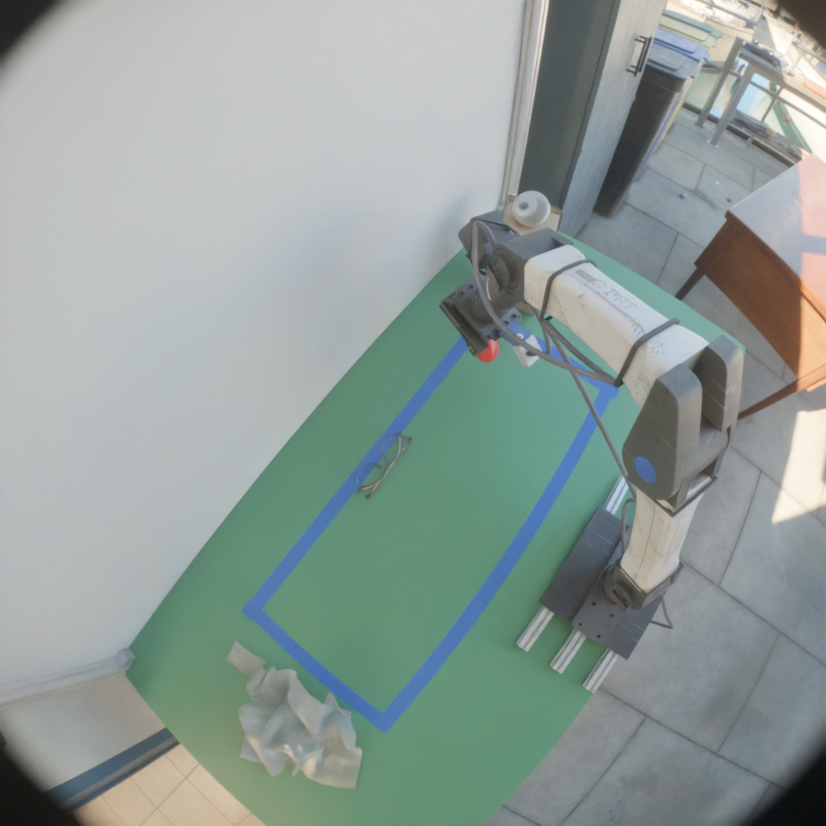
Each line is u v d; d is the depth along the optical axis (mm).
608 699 1018
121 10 125
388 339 744
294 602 565
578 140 928
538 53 490
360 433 673
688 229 1826
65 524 312
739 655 996
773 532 1162
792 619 1004
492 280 398
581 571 531
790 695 874
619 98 964
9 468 228
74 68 129
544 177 1125
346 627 546
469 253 445
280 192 346
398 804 418
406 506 618
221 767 444
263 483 648
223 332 398
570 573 531
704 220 1859
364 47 292
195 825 851
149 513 437
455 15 340
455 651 522
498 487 620
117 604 454
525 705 476
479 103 514
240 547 605
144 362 323
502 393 684
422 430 667
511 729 462
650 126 1266
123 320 278
